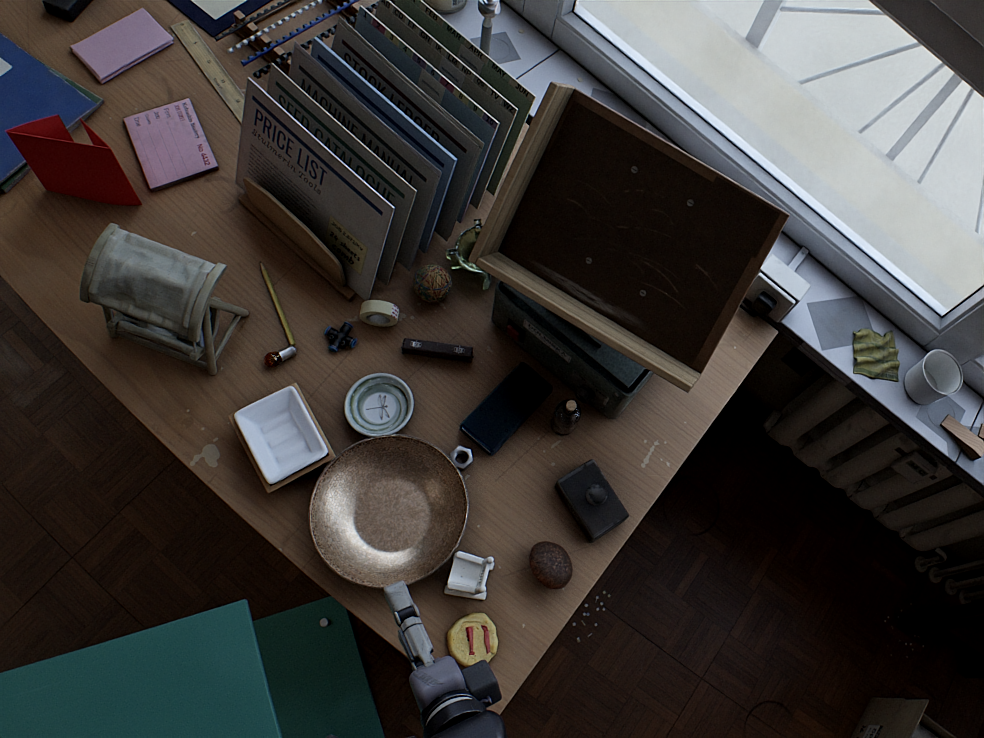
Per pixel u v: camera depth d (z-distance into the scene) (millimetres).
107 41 1046
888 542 2090
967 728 1934
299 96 979
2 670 1104
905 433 1455
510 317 1100
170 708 772
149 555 1318
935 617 1835
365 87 1024
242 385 959
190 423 907
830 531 2030
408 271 1140
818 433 1935
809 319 1440
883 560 2058
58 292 887
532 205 1025
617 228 1023
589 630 1654
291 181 1010
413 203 1053
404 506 990
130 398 882
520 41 1432
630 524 1123
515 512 1056
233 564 1387
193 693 791
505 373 1140
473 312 1160
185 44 1118
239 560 1396
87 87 1015
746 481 1990
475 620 957
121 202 970
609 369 1074
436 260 1169
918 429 1436
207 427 915
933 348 1516
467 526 1018
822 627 1896
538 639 993
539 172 1016
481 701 487
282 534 905
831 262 1495
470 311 1158
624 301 1041
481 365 1129
